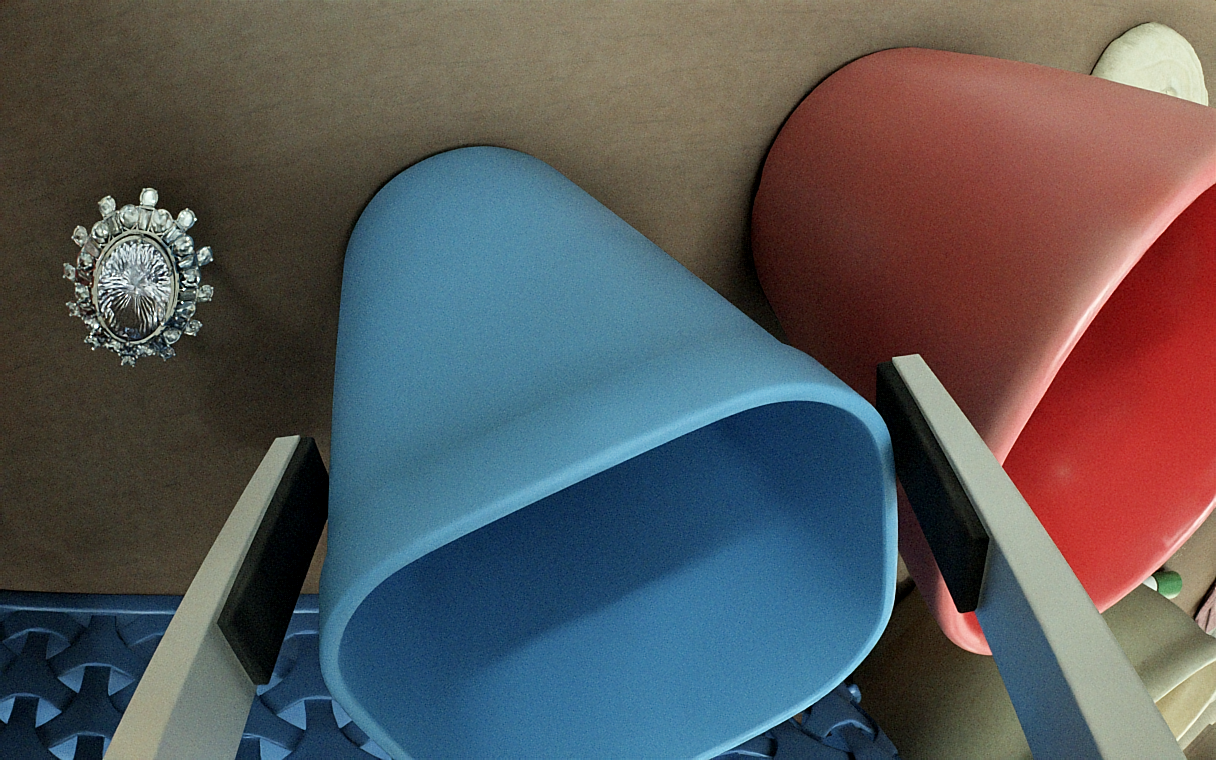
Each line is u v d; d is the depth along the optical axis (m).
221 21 0.123
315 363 0.167
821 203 0.152
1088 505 0.169
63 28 0.111
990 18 0.178
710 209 0.182
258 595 0.078
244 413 0.167
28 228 0.127
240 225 0.145
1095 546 0.163
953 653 0.262
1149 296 0.169
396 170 0.152
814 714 0.206
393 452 0.082
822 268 0.149
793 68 0.169
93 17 0.112
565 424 0.076
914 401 0.088
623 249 0.105
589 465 0.071
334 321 0.164
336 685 0.076
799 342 0.165
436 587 0.127
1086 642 0.055
